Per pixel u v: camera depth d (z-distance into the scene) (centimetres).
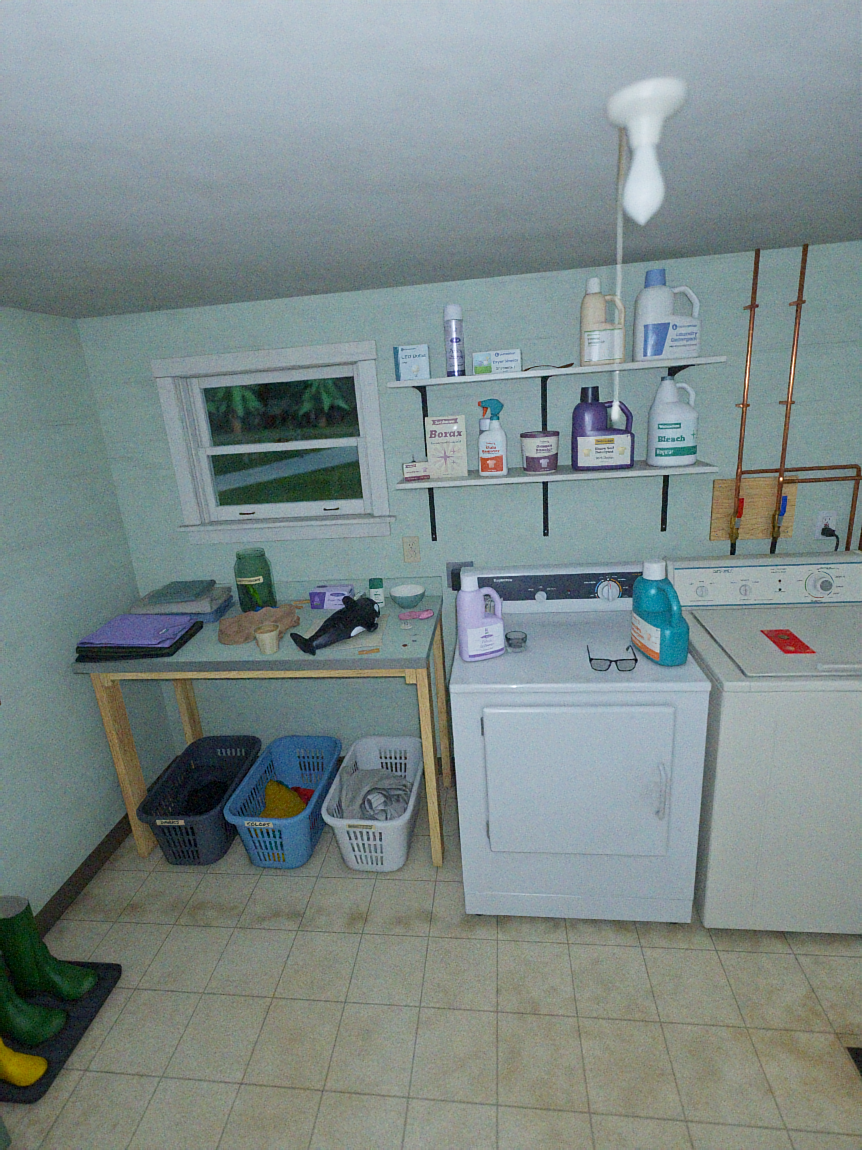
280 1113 145.6
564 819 174.2
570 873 183.6
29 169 92.3
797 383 205.4
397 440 227.3
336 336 218.3
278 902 207.9
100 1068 158.8
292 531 241.9
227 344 223.7
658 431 194.9
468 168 105.3
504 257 177.1
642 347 189.8
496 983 173.7
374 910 201.7
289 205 117.6
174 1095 151.2
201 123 81.8
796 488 214.1
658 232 160.9
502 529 233.2
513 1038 158.6
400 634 206.0
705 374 207.9
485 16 63.2
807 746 160.4
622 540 229.1
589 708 163.1
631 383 211.5
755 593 205.5
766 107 89.9
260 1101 148.4
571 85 79.0
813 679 155.8
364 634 208.2
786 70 79.2
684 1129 136.7
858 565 200.7
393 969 180.3
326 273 180.8
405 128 87.9
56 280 164.4
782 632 183.0
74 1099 151.9
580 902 186.7
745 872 174.9
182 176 99.4
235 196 110.5
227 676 203.6
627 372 210.6
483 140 94.1
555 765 169.0
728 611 203.7
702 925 187.2
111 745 218.6
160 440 238.3
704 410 211.5
